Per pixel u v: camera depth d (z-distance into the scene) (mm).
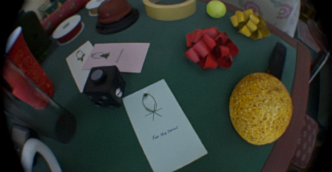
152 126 142
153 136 136
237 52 169
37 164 118
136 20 235
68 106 162
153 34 212
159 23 226
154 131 139
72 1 264
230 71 168
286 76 156
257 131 105
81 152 131
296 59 170
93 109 157
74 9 277
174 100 154
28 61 117
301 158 381
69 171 118
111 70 140
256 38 186
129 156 128
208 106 148
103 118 151
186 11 219
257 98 110
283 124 99
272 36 197
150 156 126
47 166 118
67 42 232
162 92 160
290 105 105
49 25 243
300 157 385
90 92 130
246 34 185
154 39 206
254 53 180
